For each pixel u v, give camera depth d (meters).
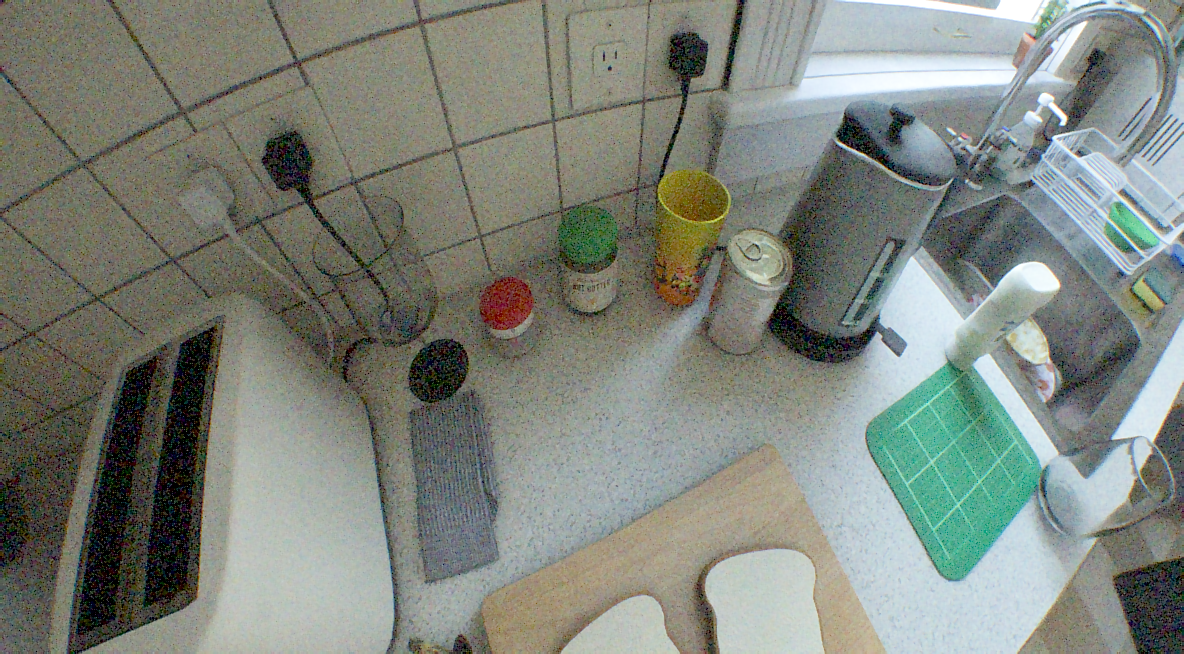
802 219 0.380
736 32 0.371
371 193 0.353
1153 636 0.811
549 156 0.409
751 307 0.377
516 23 0.298
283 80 0.250
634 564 0.319
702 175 0.410
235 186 0.279
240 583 0.159
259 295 0.369
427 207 0.393
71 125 0.185
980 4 1.786
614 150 0.435
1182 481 0.955
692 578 0.312
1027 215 0.625
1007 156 0.624
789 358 0.441
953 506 0.345
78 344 0.288
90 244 0.242
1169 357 0.439
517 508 0.359
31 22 0.137
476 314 0.471
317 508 0.240
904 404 0.406
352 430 0.334
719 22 0.360
